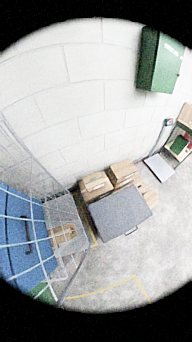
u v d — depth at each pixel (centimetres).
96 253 82.6
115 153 110.8
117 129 80.1
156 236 86.5
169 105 77.9
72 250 74.8
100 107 56.2
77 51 23.6
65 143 68.1
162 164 148.3
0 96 23.0
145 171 151.8
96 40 20.6
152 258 69.0
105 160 113.4
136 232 94.9
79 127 62.7
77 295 43.8
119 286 51.4
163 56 23.0
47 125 50.2
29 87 28.6
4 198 21.6
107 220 73.9
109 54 28.5
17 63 16.7
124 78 43.2
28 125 43.5
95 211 79.9
